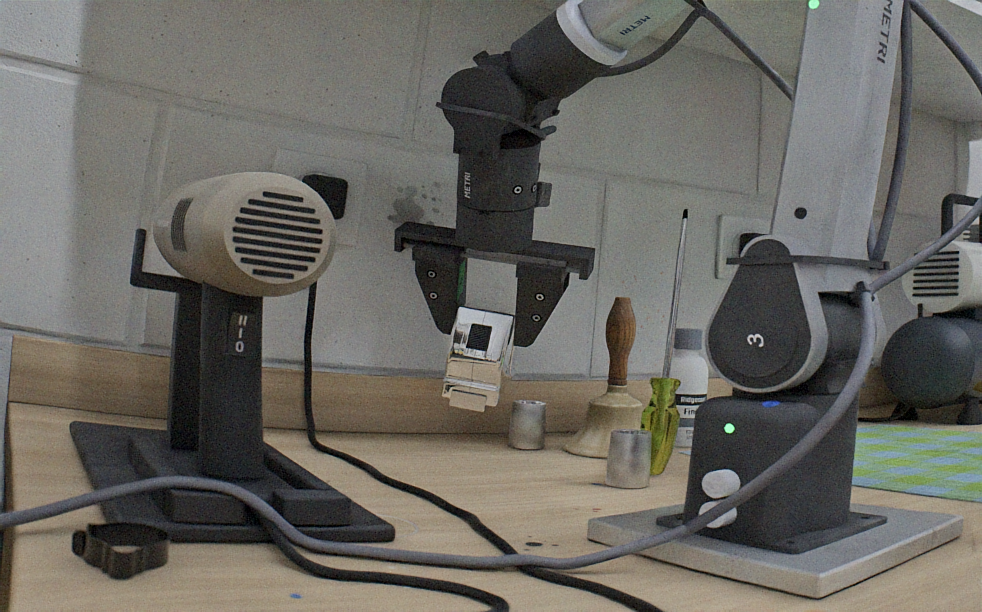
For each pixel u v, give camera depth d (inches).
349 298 29.09
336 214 28.30
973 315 37.35
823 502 15.73
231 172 27.76
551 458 26.24
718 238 39.45
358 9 32.02
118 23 26.54
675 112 39.96
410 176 31.68
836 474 16.07
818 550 14.39
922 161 50.59
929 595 12.59
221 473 14.98
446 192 32.39
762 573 13.55
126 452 16.95
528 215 26.07
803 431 15.90
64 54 25.19
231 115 28.29
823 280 17.48
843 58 18.75
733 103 42.26
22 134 23.75
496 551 15.23
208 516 13.06
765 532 14.77
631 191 37.45
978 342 35.32
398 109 32.03
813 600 12.68
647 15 23.69
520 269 25.88
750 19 36.87
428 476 21.78
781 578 13.25
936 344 35.40
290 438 24.39
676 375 30.59
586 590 13.14
